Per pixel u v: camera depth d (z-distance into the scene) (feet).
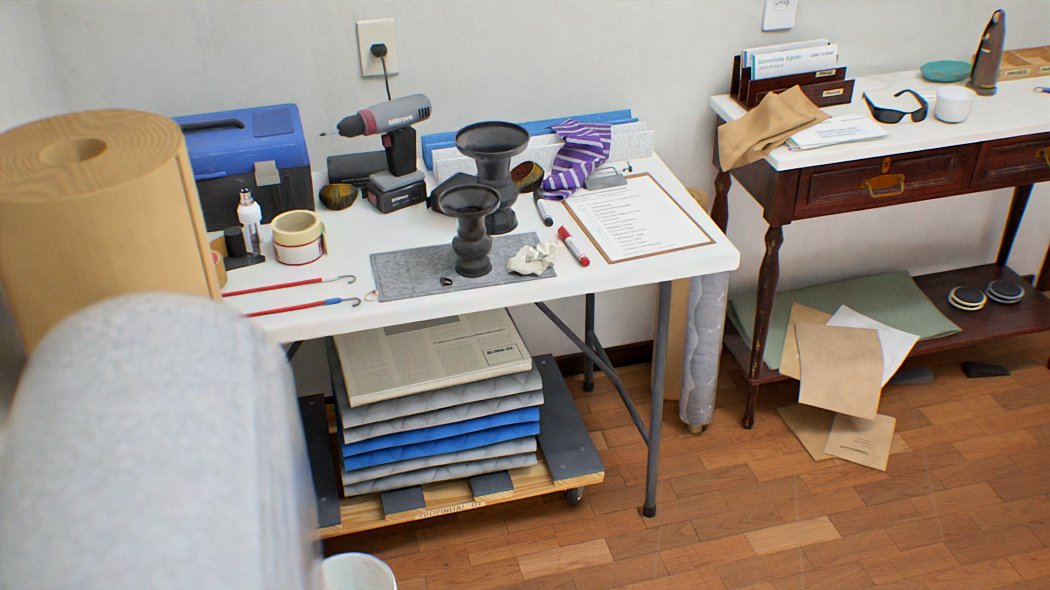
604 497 7.860
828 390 8.193
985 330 8.665
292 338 5.783
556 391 8.151
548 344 8.925
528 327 8.763
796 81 7.572
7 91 5.403
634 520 7.653
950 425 8.477
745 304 8.818
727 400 8.804
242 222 6.345
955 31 8.189
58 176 4.016
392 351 7.135
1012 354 9.266
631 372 9.161
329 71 7.058
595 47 7.466
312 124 7.242
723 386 8.966
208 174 6.366
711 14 7.557
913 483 7.922
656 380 6.927
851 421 8.508
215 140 6.441
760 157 7.046
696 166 8.276
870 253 9.292
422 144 7.332
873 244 9.240
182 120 6.714
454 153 7.141
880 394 8.830
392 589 6.097
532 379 7.014
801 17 7.763
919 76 8.073
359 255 6.347
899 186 7.370
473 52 7.248
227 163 6.373
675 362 8.570
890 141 7.098
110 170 4.049
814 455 8.183
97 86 6.723
